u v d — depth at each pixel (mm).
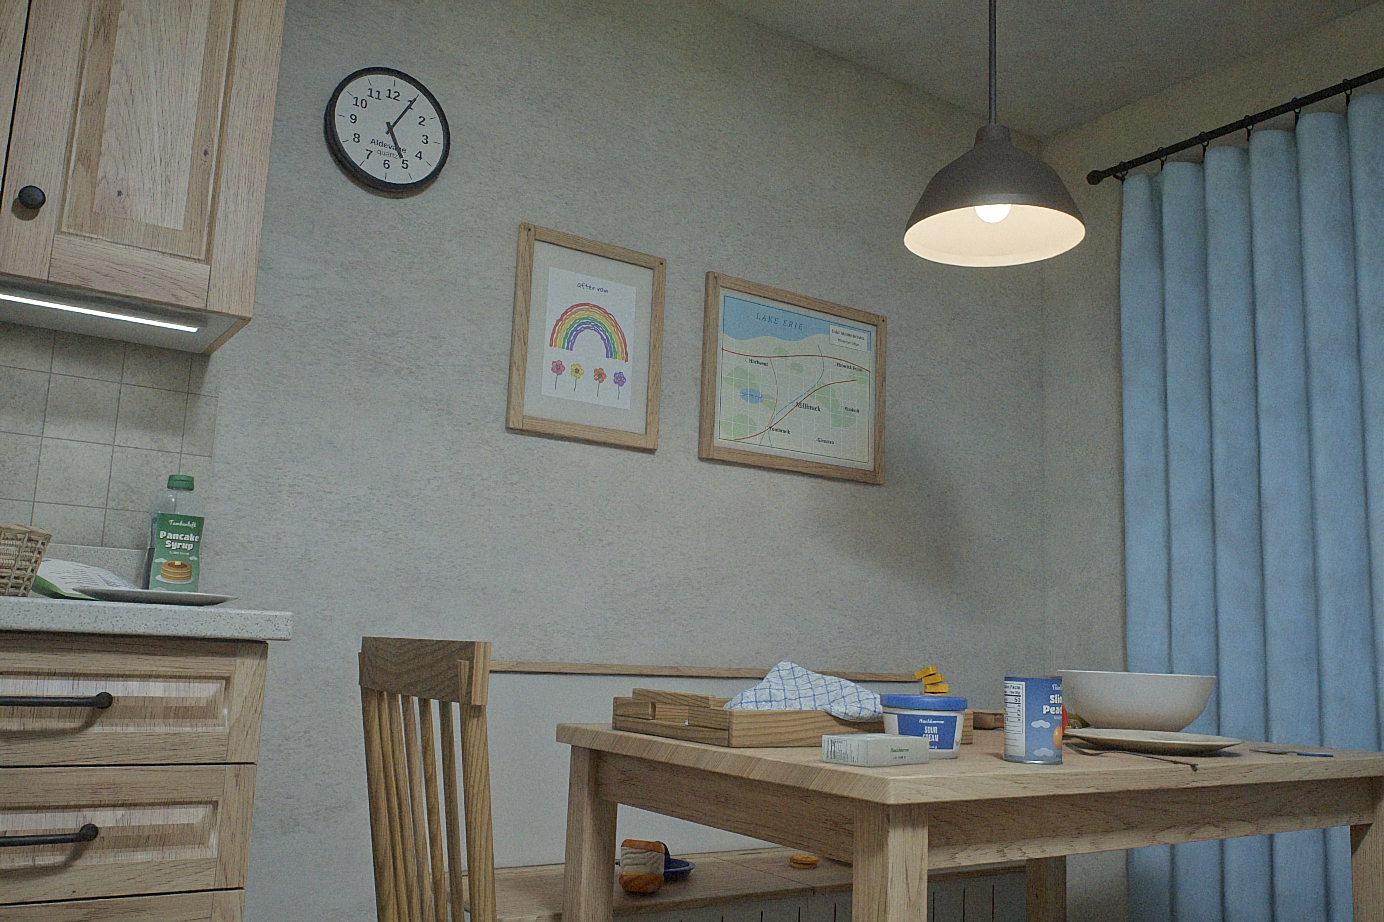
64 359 1937
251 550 2083
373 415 2237
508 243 2441
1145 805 1555
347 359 2220
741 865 2409
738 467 2718
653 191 2665
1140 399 2986
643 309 2599
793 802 1438
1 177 1639
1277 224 2734
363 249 2261
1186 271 2923
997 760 1513
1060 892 2410
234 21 1854
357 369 2229
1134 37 2893
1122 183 3113
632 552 2531
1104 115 3307
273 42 1882
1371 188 2543
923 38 2943
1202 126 3038
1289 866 2506
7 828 1323
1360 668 2481
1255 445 2755
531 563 2392
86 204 1702
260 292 2140
